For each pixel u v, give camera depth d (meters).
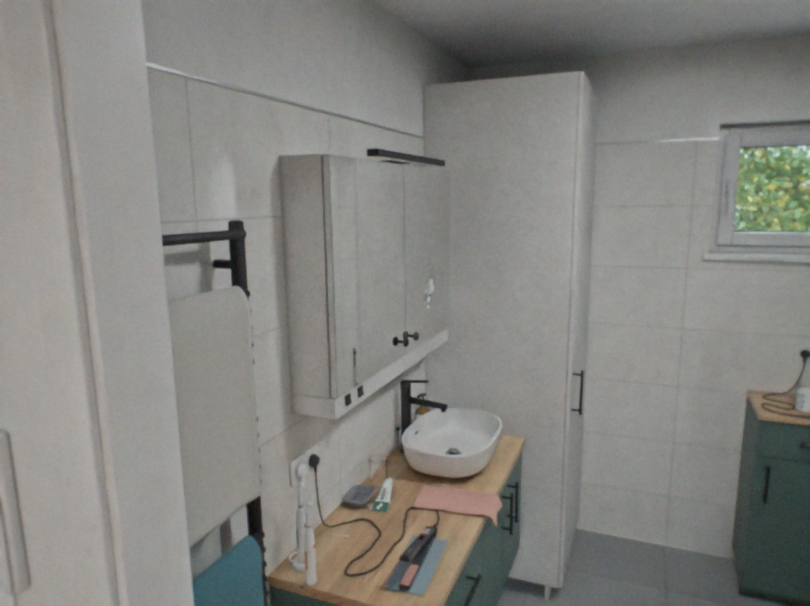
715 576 2.840
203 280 1.311
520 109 2.344
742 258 2.713
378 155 1.656
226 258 1.378
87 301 0.608
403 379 2.465
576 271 2.391
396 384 2.397
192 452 1.142
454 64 2.851
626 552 3.040
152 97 1.147
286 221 1.573
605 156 2.880
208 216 1.314
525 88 2.323
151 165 0.663
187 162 1.244
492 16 2.204
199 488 1.166
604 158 2.884
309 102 1.676
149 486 0.689
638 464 3.080
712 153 2.704
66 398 0.630
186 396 1.118
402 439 2.216
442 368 2.672
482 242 2.498
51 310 0.614
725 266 2.764
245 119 1.412
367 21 1.977
